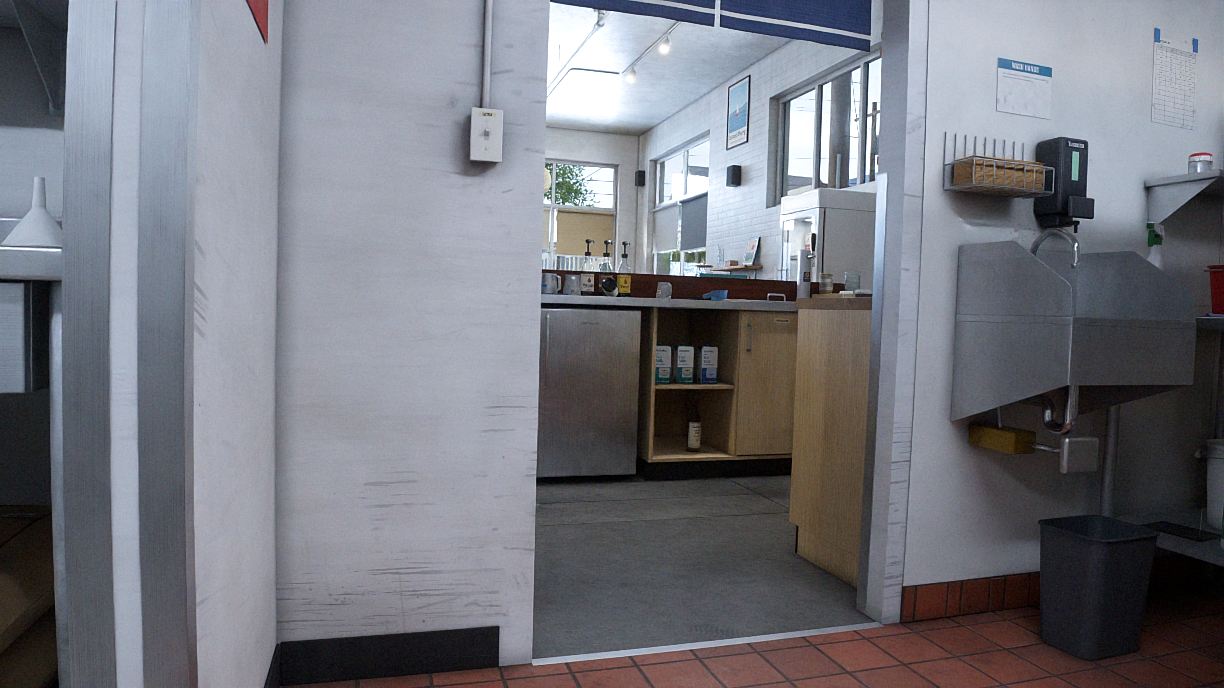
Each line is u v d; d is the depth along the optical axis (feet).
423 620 5.740
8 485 4.890
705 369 13.212
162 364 2.711
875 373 7.113
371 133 5.445
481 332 5.751
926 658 6.240
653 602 7.368
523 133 5.759
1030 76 7.080
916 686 5.749
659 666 6.014
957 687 5.735
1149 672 5.968
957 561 7.139
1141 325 5.971
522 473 5.900
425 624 5.746
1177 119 7.678
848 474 8.059
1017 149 7.085
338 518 5.524
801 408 8.985
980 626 6.919
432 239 5.610
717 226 30.063
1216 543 6.673
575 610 7.109
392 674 5.674
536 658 6.087
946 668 6.058
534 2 5.727
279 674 5.415
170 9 2.651
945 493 7.051
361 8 5.375
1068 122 7.252
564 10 22.869
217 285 3.316
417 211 5.569
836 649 6.396
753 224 27.177
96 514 2.671
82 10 2.569
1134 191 7.551
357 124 5.414
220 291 3.384
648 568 8.356
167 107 2.668
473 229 5.692
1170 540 6.765
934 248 6.866
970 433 7.049
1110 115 7.408
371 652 5.621
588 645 6.362
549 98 32.697
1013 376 6.301
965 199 6.938
